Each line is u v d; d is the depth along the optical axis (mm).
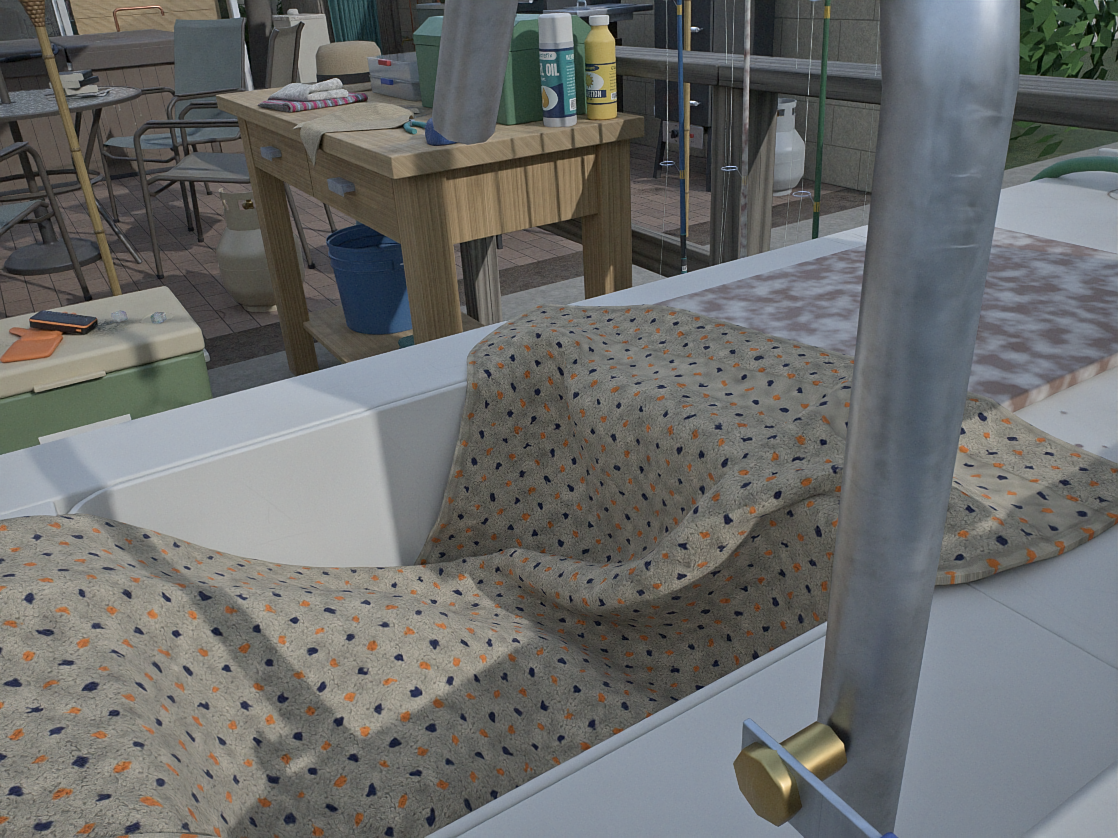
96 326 2231
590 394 588
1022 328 605
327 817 388
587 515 630
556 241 4133
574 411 598
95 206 2781
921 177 151
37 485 509
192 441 547
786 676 344
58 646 368
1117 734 311
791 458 477
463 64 281
